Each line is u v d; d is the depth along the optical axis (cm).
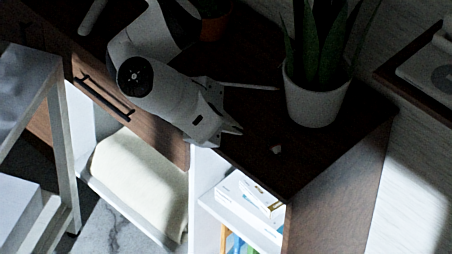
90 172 290.9
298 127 226.8
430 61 198.3
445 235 246.4
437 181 238.0
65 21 248.1
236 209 246.6
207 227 263.9
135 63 175.5
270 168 218.7
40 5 251.8
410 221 253.4
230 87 234.6
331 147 223.1
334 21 200.0
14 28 267.1
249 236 243.8
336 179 229.6
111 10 251.2
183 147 235.8
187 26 179.6
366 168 239.6
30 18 257.4
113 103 249.3
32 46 265.1
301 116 223.8
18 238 270.5
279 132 225.7
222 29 241.5
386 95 234.9
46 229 277.3
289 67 216.6
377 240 267.9
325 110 221.0
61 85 251.3
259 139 224.1
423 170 239.5
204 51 242.4
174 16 178.6
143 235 295.4
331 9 218.1
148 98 175.5
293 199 215.1
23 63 244.5
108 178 285.4
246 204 244.5
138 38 180.9
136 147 289.4
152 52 181.1
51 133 285.7
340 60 219.6
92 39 244.1
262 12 251.9
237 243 256.7
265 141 223.8
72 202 281.8
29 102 236.0
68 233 293.5
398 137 239.8
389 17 220.8
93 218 299.0
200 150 239.2
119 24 247.9
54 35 252.8
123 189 282.3
